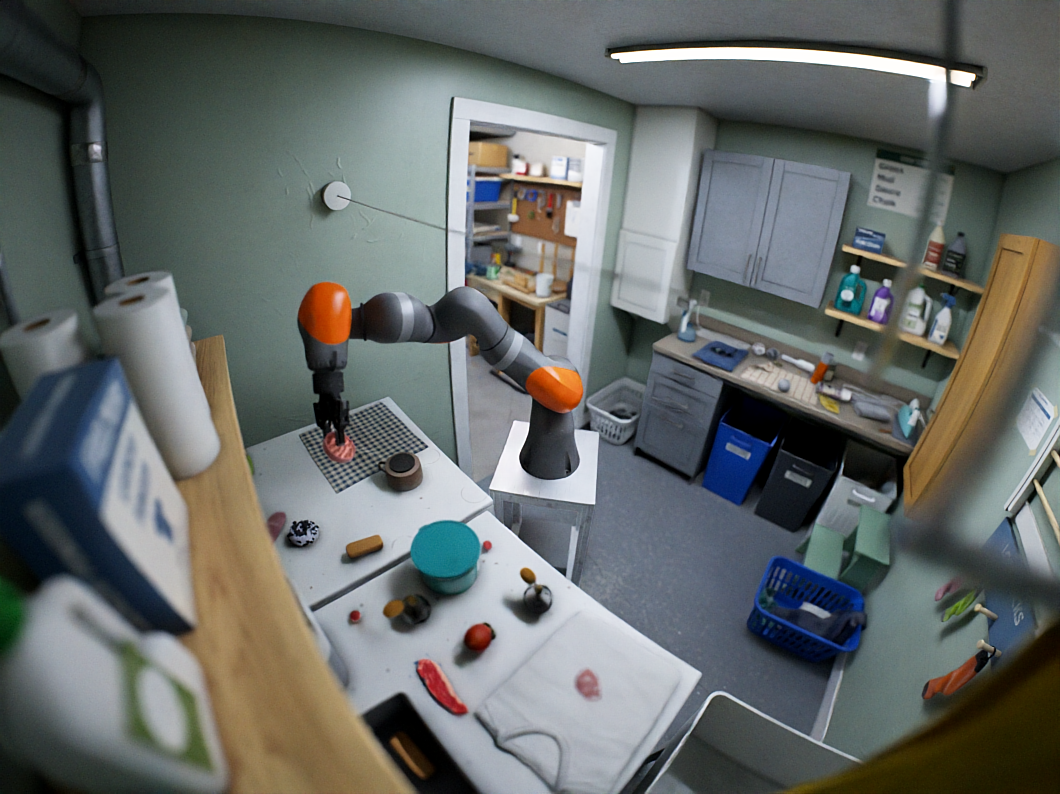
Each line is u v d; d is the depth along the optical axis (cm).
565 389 120.3
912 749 13.6
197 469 41.0
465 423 194.5
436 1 83.1
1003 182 126.6
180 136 68.9
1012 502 61.8
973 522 81.8
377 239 131.4
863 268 190.1
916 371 178.4
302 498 87.7
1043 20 28.4
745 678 121.0
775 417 237.4
